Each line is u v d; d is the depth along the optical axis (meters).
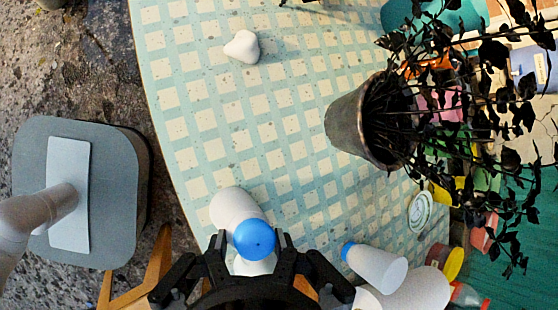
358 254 0.320
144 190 0.781
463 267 1.683
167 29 0.250
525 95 0.144
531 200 0.159
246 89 0.294
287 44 0.317
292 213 0.325
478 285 1.498
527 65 0.707
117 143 0.568
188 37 0.261
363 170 0.379
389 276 0.263
